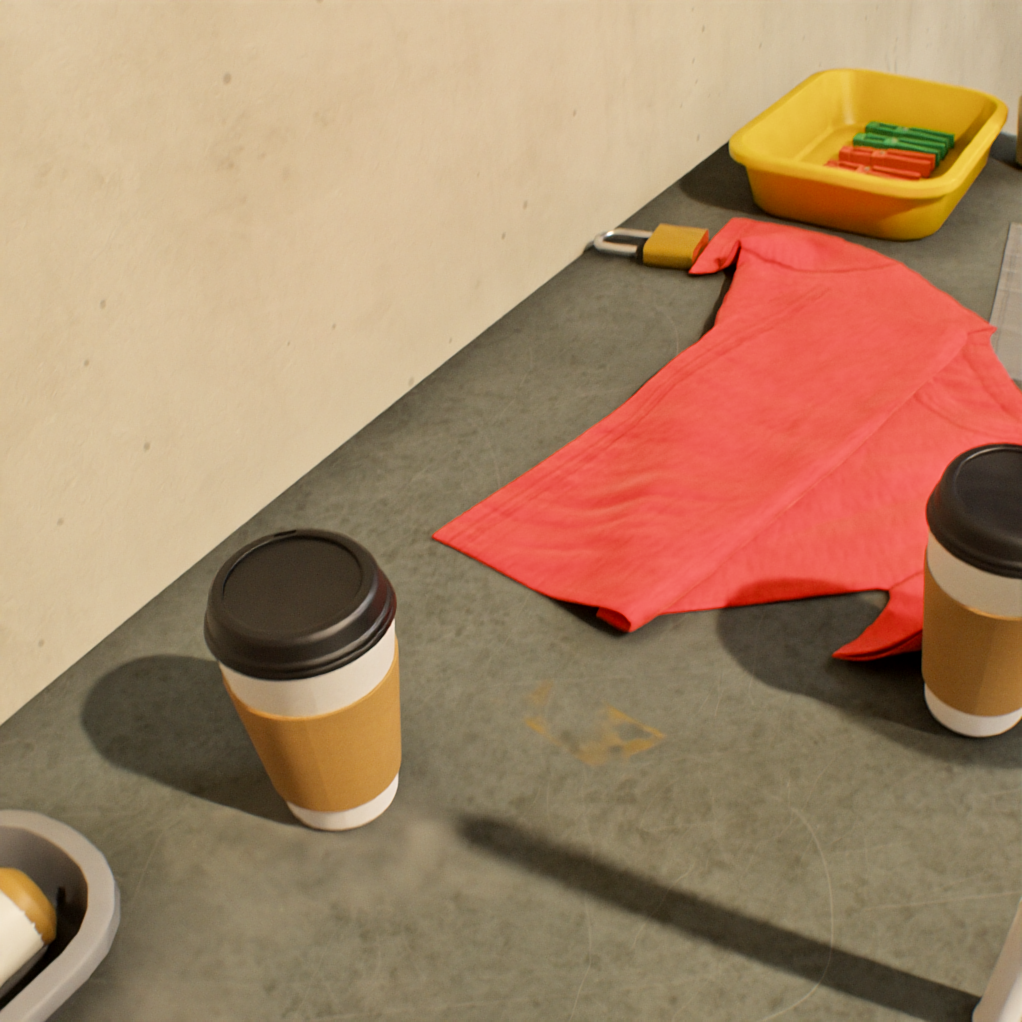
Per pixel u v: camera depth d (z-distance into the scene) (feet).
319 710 1.400
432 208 2.325
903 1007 1.260
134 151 1.720
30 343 1.671
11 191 1.570
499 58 2.360
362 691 1.415
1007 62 6.056
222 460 2.055
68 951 1.318
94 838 1.599
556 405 2.306
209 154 1.838
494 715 1.708
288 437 2.175
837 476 2.029
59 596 1.840
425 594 1.926
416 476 2.176
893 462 2.042
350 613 1.369
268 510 2.145
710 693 1.691
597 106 2.704
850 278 2.573
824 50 3.745
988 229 2.730
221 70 1.805
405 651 1.829
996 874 1.379
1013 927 1.108
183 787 1.659
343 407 2.276
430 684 1.769
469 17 2.248
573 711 1.696
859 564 1.848
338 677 1.376
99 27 1.599
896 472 2.020
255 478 2.134
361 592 1.393
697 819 1.521
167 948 1.447
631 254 2.728
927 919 1.348
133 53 1.661
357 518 2.099
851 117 3.268
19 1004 1.262
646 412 2.215
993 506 1.391
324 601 1.398
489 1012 1.336
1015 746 1.533
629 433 2.179
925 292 2.497
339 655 1.360
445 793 1.606
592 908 1.435
